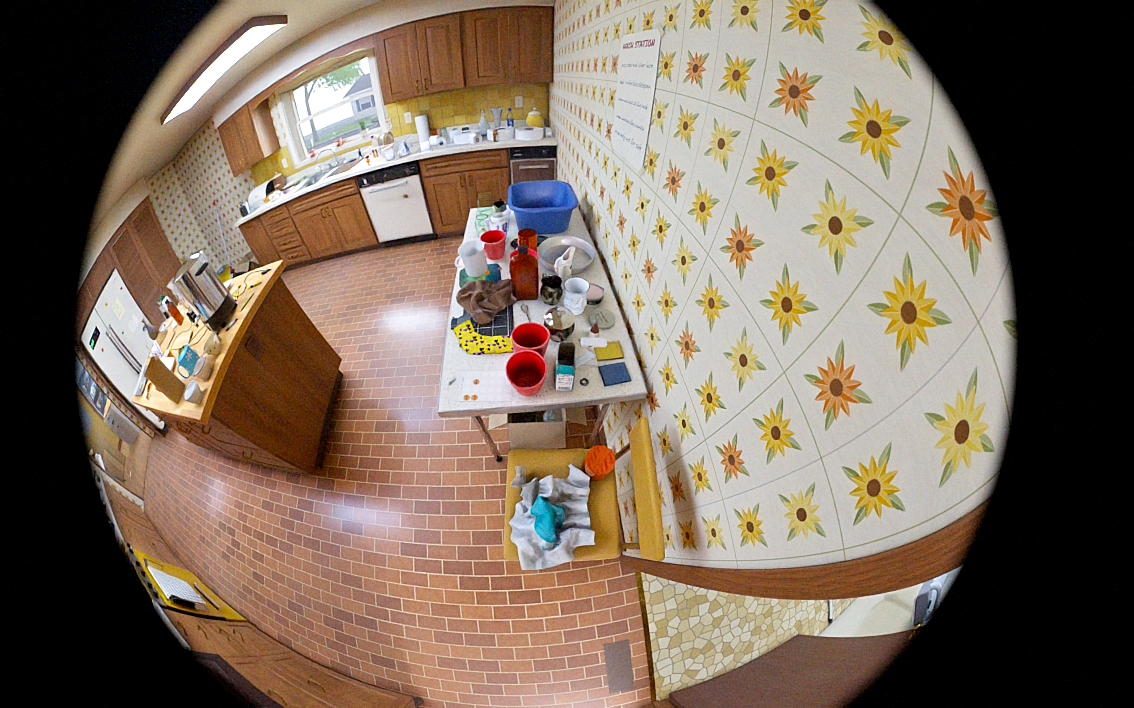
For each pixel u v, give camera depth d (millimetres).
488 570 1040
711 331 492
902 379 123
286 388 1070
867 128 97
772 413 333
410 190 2121
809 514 228
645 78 509
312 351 1322
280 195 1892
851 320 194
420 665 672
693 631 781
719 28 217
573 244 1212
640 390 784
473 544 1115
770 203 292
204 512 805
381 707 328
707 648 697
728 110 305
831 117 137
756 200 318
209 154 1223
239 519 910
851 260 182
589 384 798
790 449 289
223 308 718
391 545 1067
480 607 921
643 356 848
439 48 1360
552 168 2155
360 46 1133
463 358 851
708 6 200
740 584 314
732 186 362
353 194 2032
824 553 179
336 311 2054
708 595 894
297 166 2007
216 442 840
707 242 467
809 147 191
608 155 918
